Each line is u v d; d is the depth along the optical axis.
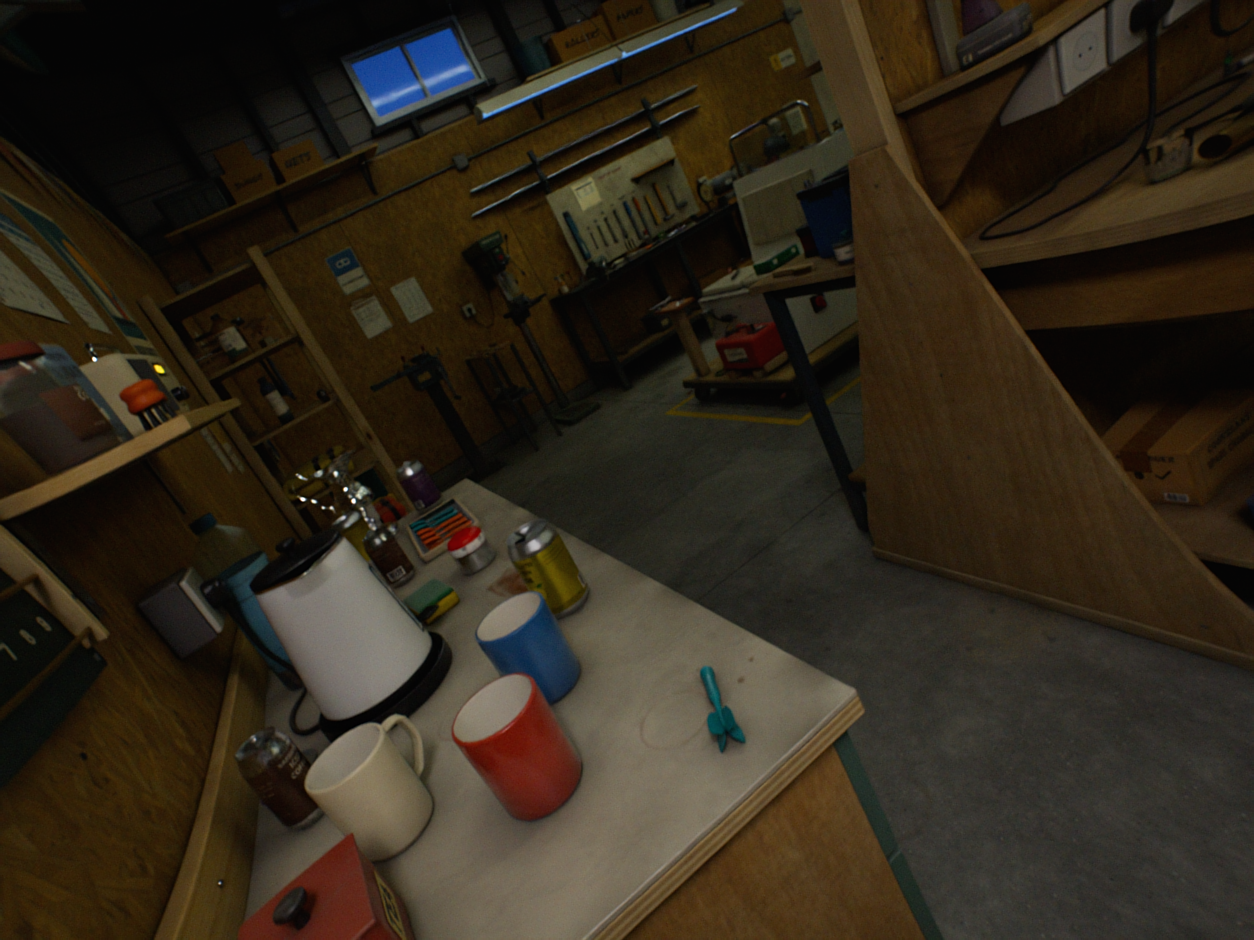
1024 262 1.344
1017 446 1.487
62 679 0.614
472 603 1.031
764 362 3.663
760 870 0.533
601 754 0.611
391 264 5.377
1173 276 1.162
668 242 5.679
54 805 0.558
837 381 3.648
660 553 2.864
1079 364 1.694
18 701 0.531
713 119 6.439
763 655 0.626
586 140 5.941
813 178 3.708
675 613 0.753
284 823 0.708
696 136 6.381
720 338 3.930
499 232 5.182
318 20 5.088
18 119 3.644
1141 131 1.552
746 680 0.607
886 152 1.365
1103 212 1.195
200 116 4.842
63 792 0.571
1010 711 1.471
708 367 4.285
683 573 2.634
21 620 0.619
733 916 0.526
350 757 0.656
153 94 4.662
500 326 5.782
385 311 5.391
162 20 4.655
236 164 4.646
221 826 0.692
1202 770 1.251
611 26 5.621
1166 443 1.456
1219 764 1.254
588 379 6.168
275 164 4.733
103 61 4.558
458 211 5.550
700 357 4.254
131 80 4.689
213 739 0.851
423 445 5.611
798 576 2.274
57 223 2.229
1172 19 1.225
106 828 0.587
